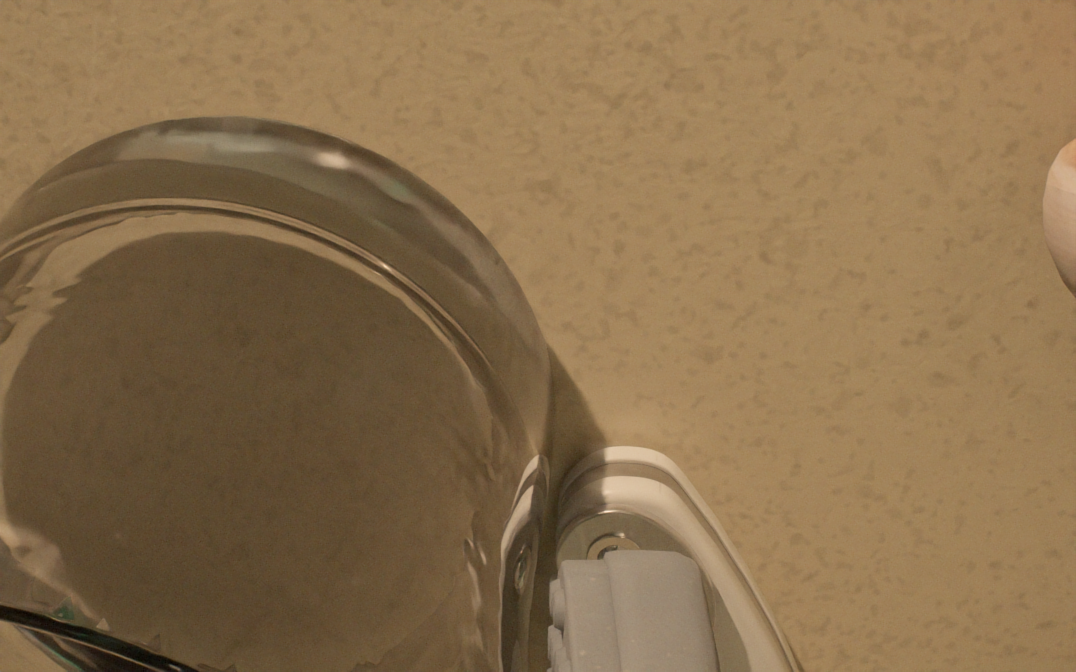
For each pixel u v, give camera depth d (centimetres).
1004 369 19.6
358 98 18.5
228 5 18.1
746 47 18.0
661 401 20.1
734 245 19.1
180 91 18.6
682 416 20.2
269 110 18.6
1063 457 20.1
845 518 20.7
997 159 18.4
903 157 18.4
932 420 20.0
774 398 20.0
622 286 19.4
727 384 19.9
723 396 20.0
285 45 18.3
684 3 17.8
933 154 18.4
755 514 20.8
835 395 19.9
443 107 18.5
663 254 19.2
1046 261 18.9
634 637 11.8
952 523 20.7
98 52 18.4
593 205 18.9
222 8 18.1
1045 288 19.1
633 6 17.8
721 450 20.4
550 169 18.8
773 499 20.6
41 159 19.1
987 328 19.3
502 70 18.3
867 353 19.6
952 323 19.3
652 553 12.8
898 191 18.6
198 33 18.3
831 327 19.5
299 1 18.0
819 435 20.2
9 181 19.3
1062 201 15.9
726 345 19.7
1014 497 20.4
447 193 19.0
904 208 18.7
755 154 18.5
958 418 19.9
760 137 18.4
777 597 21.4
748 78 18.1
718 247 19.1
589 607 12.2
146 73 18.5
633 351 19.8
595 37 18.0
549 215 19.0
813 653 21.8
